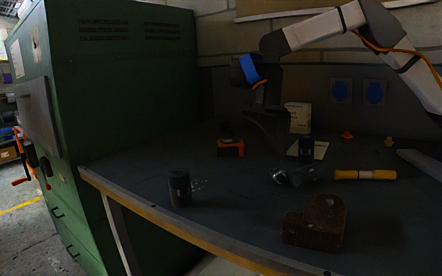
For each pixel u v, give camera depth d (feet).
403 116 2.205
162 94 3.331
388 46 1.349
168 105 3.448
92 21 2.319
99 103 2.570
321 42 2.623
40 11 2.008
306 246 0.963
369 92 2.246
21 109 3.510
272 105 1.610
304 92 2.862
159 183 1.725
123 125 2.874
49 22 1.957
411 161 1.636
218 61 3.584
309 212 1.039
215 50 3.563
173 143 2.653
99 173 1.933
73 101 2.307
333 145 2.240
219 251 1.132
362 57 2.381
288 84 2.962
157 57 3.163
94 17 2.336
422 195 1.218
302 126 2.648
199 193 1.558
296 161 1.948
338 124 2.697
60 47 2.095
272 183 1.620
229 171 1.863
